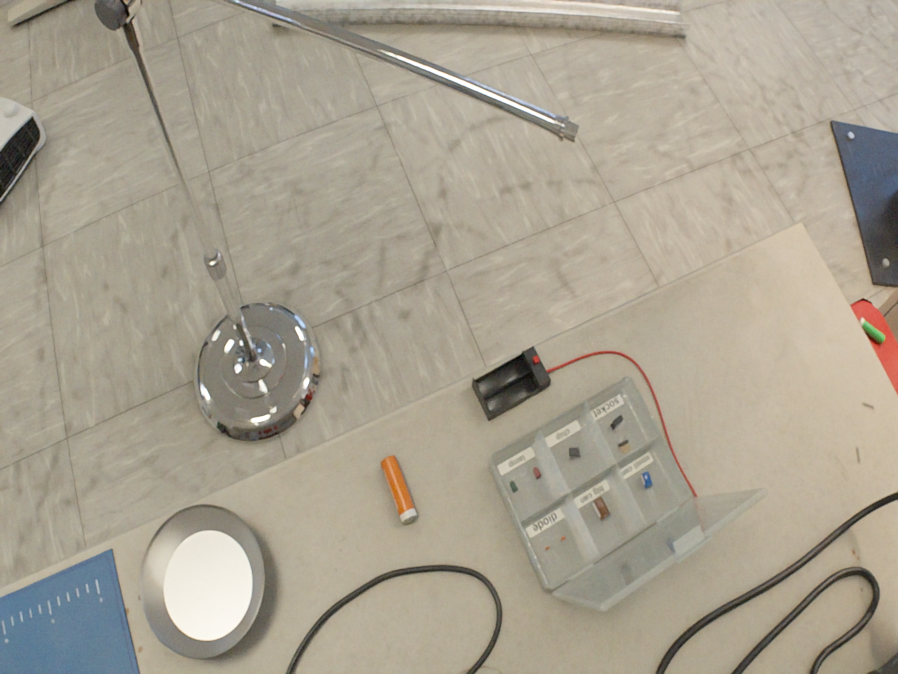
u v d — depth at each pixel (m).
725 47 1.874
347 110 1.708
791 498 0.608
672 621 0.564
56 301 1.478
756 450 0.625
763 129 1.761
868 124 1.806
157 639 0.540
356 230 1.575
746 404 0.642
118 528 1.298
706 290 0.687
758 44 1.891
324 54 1.780
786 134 1.761
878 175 1.718
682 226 1.623
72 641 0.531
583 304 1.530
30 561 1.260
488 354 1.475
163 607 0.535
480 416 0.627
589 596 0.571
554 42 1.832
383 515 0.590
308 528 0.582
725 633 0.561
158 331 1.462
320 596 0.562
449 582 0.571
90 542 1.284
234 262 1.532
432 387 1.442
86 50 1.776
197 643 0.525
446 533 0.586
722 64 1.845
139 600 0.550
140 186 1.603
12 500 1.303
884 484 0.616
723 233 1.622
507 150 1.680
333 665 0.541
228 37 1.798
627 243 1.596
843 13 1.992
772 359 0.661
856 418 0.641
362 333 1.480
